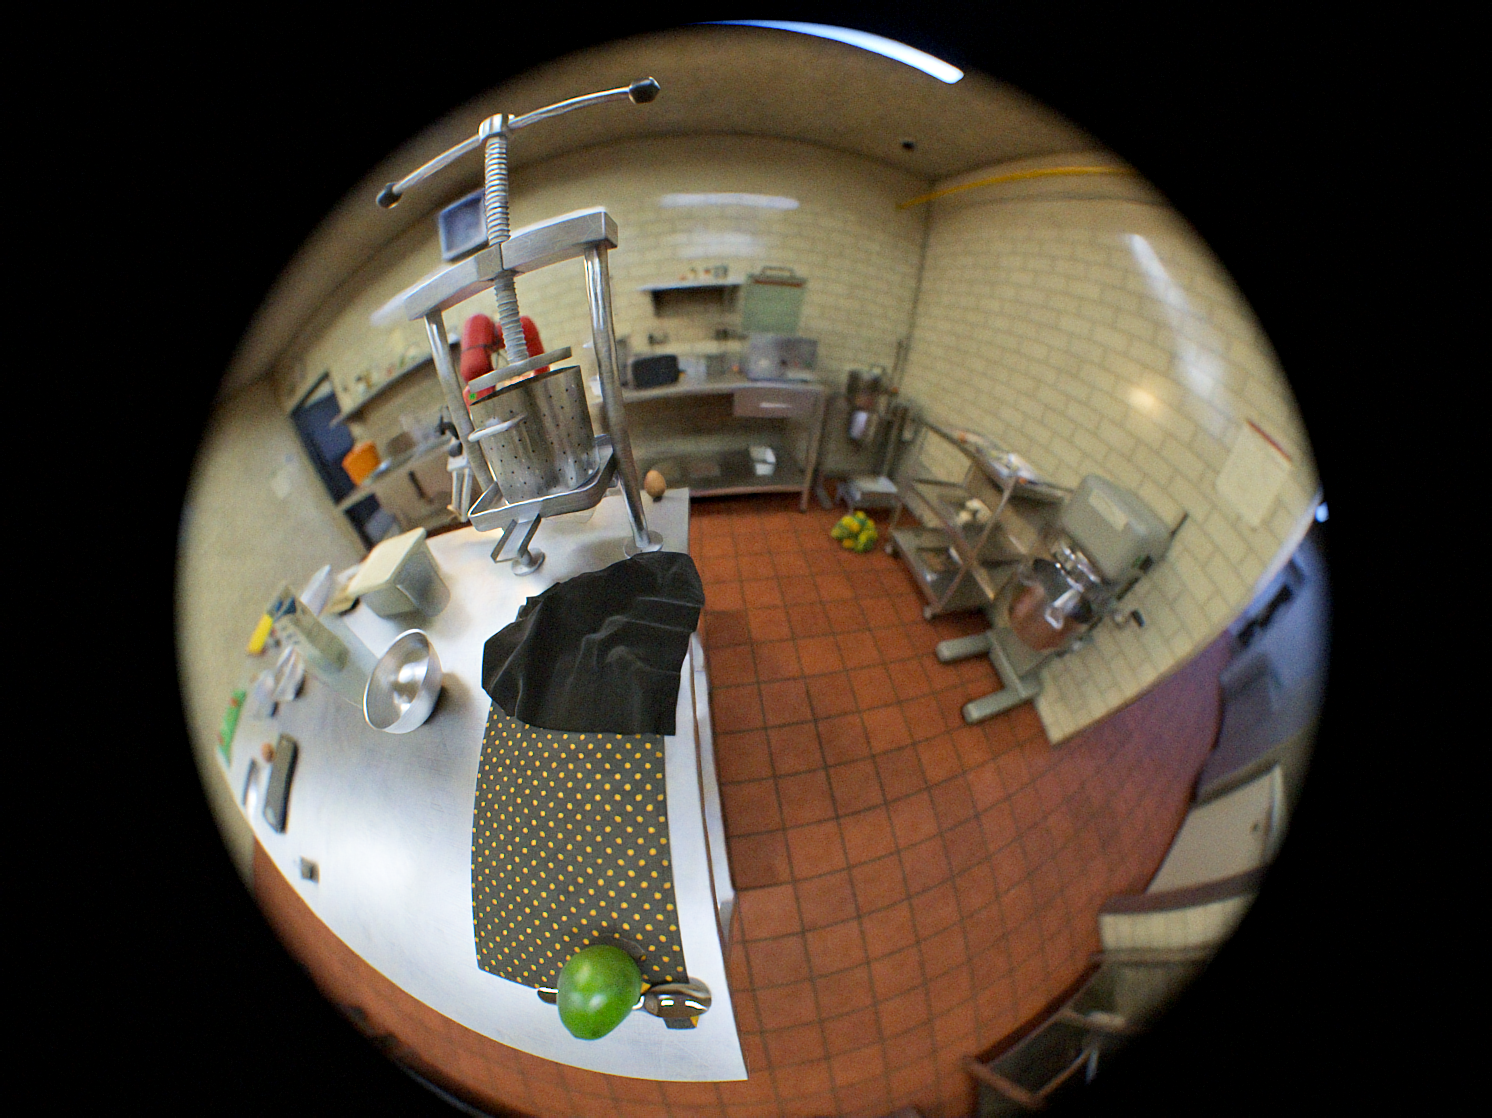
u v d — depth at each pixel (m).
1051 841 0.733
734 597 1.599
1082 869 0.585
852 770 1.062
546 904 0.171
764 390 1.399
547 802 0.241
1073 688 0.948
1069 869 0.613
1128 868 0.460
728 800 0.987
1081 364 0.589
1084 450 0.750
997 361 1.041
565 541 0.507
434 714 0.276
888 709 1.225
